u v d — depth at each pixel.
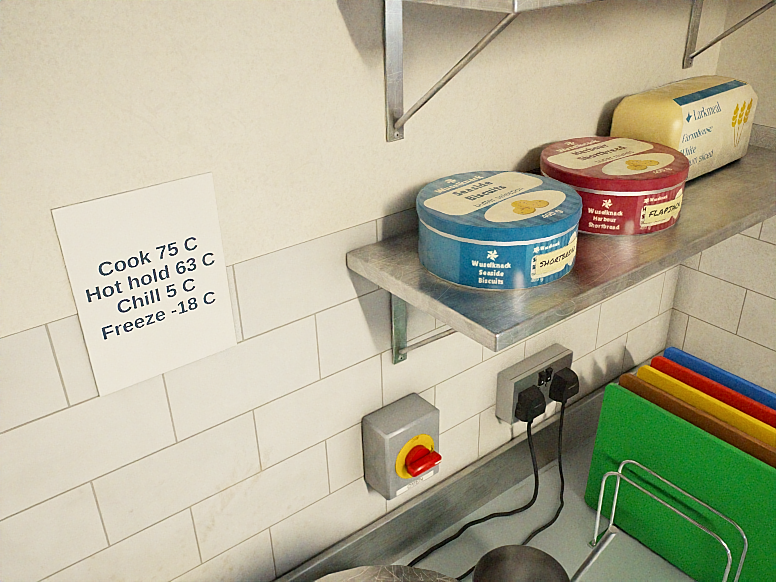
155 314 0.767
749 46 1.217
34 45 0.610
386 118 0.863
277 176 0.802
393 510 1.159
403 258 0.880
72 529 0.804
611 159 0.951
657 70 1.168
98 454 0.790
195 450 0.870
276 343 0.887
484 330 0.731
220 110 0.733
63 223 0.674
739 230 0.968
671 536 1.151
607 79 1.098
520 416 1.196
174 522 0.891
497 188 0.866
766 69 1.207
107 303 0.729
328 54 0.786
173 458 0.854
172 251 0.753
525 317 0.748
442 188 0.870
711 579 1.110
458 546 1.216
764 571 1.034
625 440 1.177
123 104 0.672
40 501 0.768
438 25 0.864
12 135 0.624
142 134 0.693
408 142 0.901
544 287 0.805
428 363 1.080
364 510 1.113
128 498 0.836
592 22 1.030
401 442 1.012
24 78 0.614
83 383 0.749
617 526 1.238
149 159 0.706
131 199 0.706
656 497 1.066
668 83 1.200
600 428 1.213
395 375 1.044
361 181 0.878
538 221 0.774
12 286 0.670
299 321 0.897
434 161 0.940
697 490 1.090
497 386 1.210
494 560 1.056
